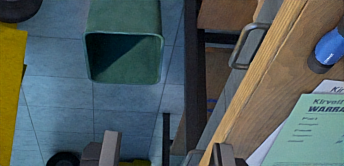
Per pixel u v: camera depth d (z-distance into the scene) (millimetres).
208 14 1380
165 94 2253
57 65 2031
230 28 1438
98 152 192
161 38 1301
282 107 579
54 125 2564
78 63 2016
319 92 543
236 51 637
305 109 574
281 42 460
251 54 688
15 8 1411
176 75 2099
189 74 1336
